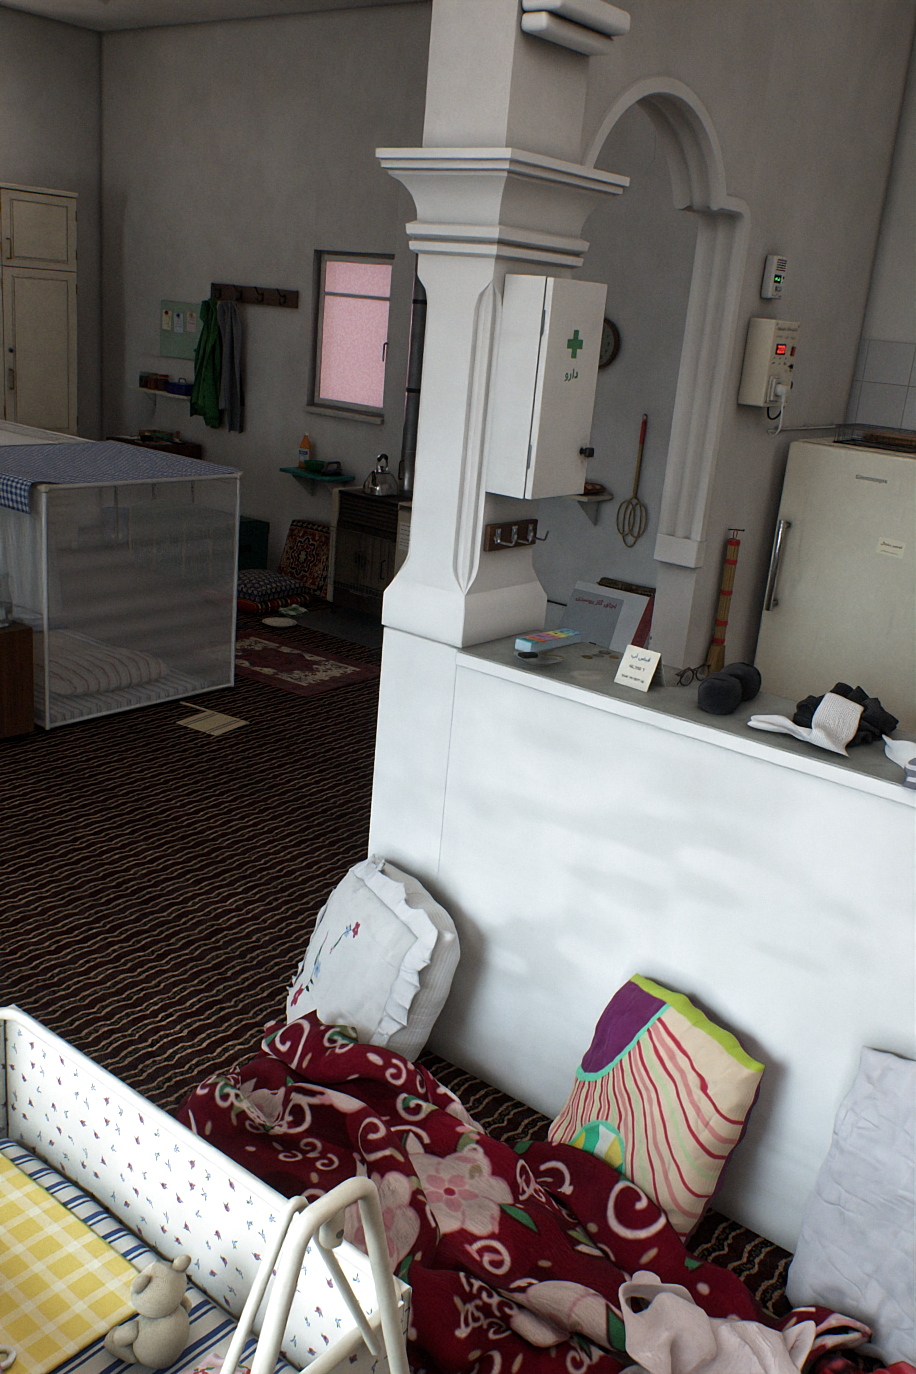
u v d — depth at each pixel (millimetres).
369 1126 2421
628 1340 2030
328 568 7363
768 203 3573
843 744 2320
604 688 2588
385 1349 1497
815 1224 2309
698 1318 2087
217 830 4200
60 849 3960
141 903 3667
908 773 2185
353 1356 1442
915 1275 2192
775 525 4172
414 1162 2455
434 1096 2657
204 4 6957
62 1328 1677
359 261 7076
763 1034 2460
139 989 3226
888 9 3854
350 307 7196
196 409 7958
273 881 3876
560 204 2656
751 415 3829
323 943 2897
